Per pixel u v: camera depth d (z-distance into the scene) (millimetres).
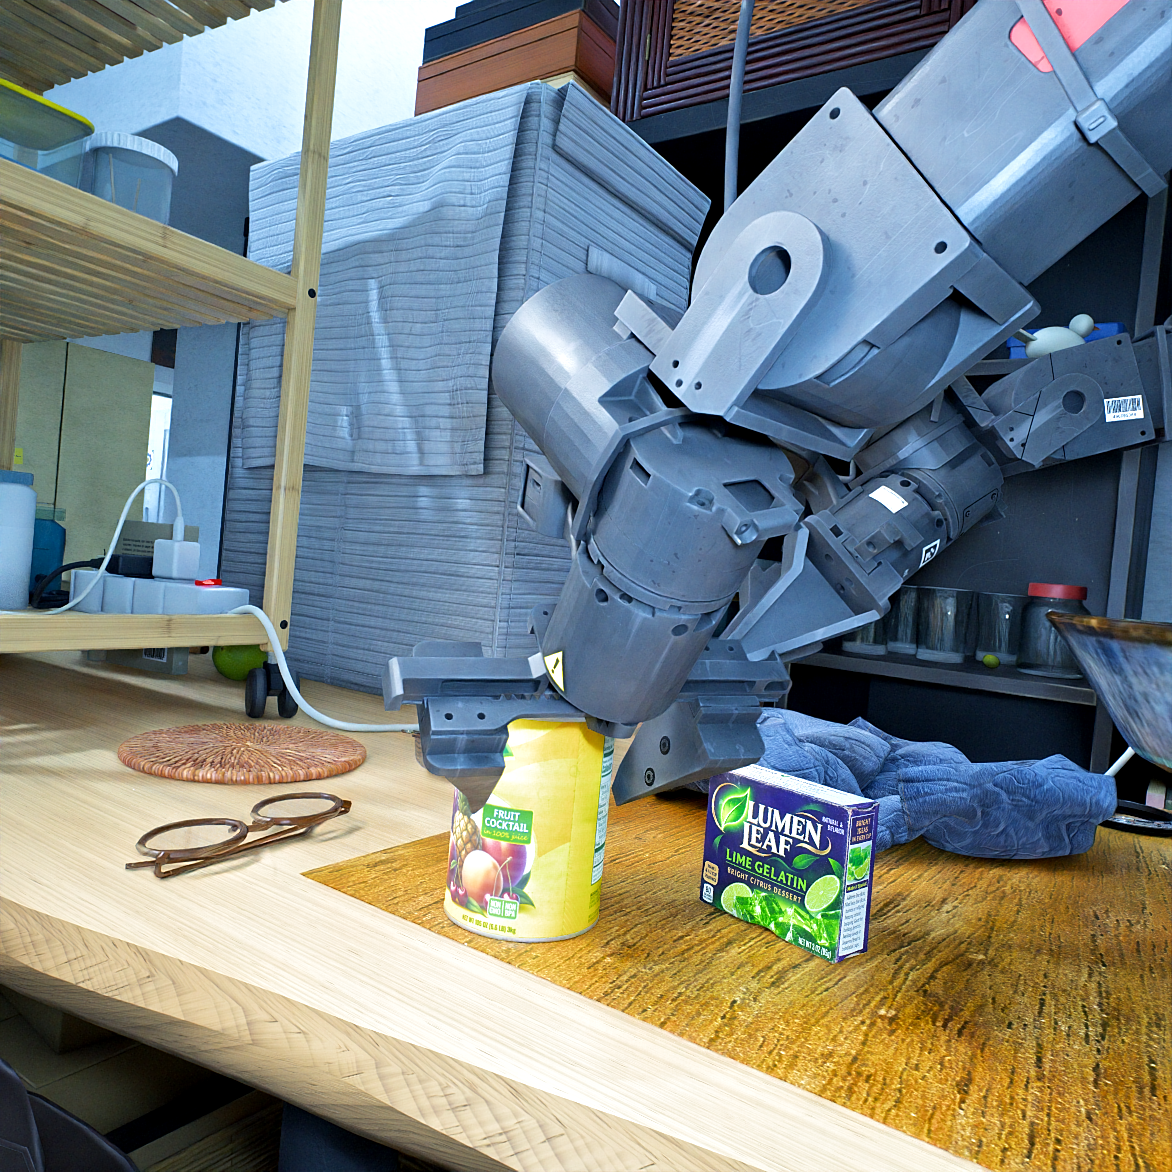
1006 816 565
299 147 1697
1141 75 189
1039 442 477
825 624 451
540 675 334
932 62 217
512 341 309
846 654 1123
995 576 1325
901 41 1080
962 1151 274
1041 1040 348
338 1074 305
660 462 266
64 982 357
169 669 1037
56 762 622
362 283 1056
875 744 682
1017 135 203
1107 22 191
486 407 933
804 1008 357
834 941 400
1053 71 198
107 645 707
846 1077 309
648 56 1287
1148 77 189
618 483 277
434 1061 301
